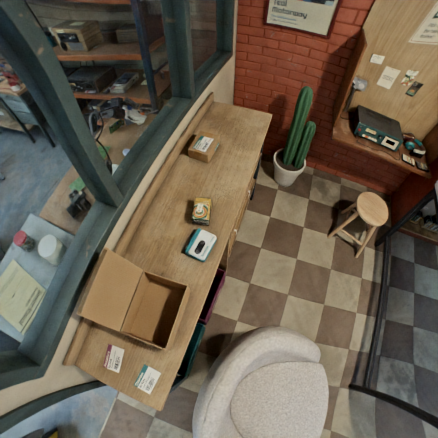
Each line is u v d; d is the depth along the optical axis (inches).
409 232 77.77
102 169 28.48
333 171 91.22
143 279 34.54
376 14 42.55
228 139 52.05
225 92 68.64
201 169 47.96
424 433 50.28
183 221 42.44
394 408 52.38
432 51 44.30
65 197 47.78
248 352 40.69
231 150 50.44
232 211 43.38
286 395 43.77
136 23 45.32
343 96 54.65
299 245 78.38
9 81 77.07
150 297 35.96
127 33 56.68
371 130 57.13
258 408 42.40
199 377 59.10
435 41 43.03
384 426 50.61
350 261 75.24
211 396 35.87
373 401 53.28
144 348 32.20
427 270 72.05
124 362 30.93
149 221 42.45
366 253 76.43
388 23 43.03
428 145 57.87
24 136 109.71
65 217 45.35
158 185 44.99
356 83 56.13
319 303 69.04
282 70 64.63
